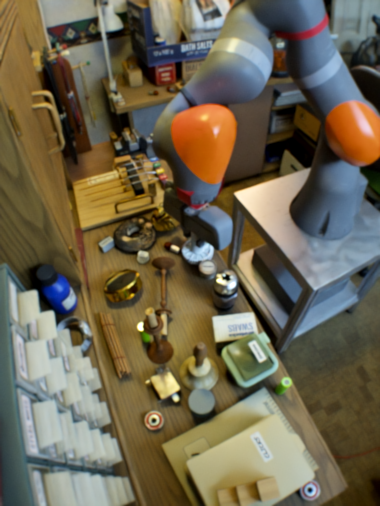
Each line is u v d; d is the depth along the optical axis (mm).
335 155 929
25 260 500
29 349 274
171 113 618
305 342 1385
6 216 427
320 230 1062
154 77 1477
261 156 1962
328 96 721
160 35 1430
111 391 475
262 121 1761
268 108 1706
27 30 870
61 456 251
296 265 990
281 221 1111
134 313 762
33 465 199
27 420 207
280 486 446
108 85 1538
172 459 544
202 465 476
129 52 1587
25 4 810
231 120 570
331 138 797
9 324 245
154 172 996
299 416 593
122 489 379
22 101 454
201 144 558
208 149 563
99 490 306
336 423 1149
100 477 349
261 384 642
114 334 700
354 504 946
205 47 1384
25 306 303
